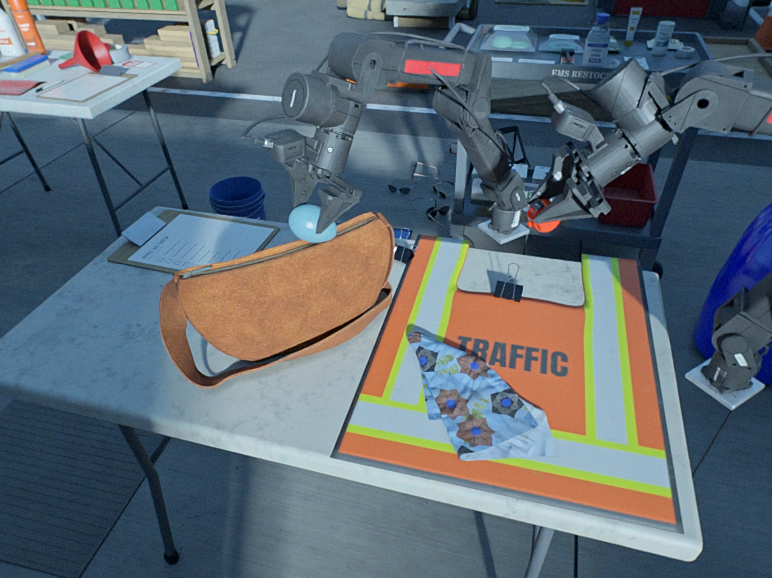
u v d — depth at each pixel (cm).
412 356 94.1
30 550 144.7
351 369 92.5
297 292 88.2
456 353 92.1
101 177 223.1
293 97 73.0
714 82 61.9
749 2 495.5
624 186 243.2
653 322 99.4
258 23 583.7
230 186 258.6
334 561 141.0
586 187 72.7
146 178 310.9
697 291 220.8
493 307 103.4
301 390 89.2
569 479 75.2
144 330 101.4
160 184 304.8
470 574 137.6
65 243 260.7
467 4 606.0
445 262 115.0
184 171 316.5
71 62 223.6
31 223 275.9
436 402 85.3
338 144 78.6
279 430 83.1
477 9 579.4
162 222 129.0
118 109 396.7
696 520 70.6
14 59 228.0
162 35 427.6
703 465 159.7
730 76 61.7
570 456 78.0
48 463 165.5
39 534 148.2
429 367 90.6
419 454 78.9
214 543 145.6
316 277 88.8
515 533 145.5
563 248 246.6
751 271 166.5
